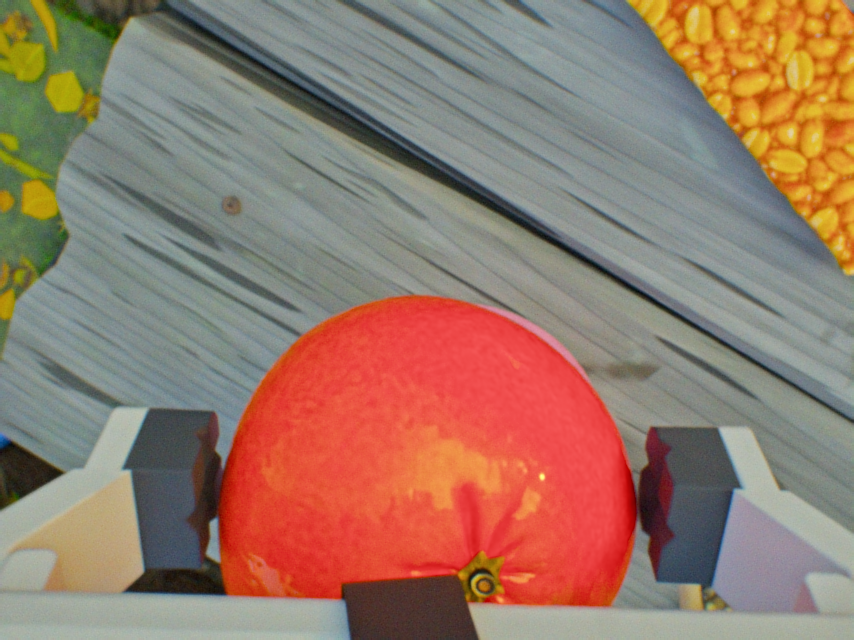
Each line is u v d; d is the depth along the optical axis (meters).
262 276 0.357
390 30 0.316
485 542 0.133
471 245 0.339
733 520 0.139
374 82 0.324
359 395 0.134
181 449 0.141
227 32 0.327
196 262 0.360
